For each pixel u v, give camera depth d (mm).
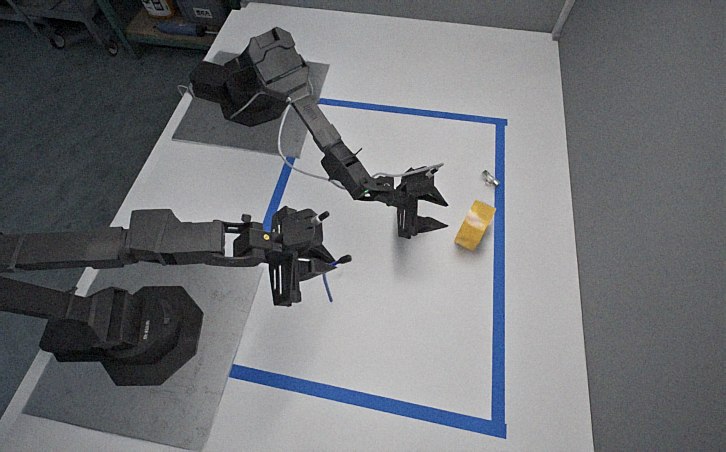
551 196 987
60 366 788
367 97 1160
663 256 612
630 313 673
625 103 796
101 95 2245
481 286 873
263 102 1090
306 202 984
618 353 690
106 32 2521
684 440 516
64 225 1832
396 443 726
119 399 757
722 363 477
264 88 776
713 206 528
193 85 1134
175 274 882
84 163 2008
